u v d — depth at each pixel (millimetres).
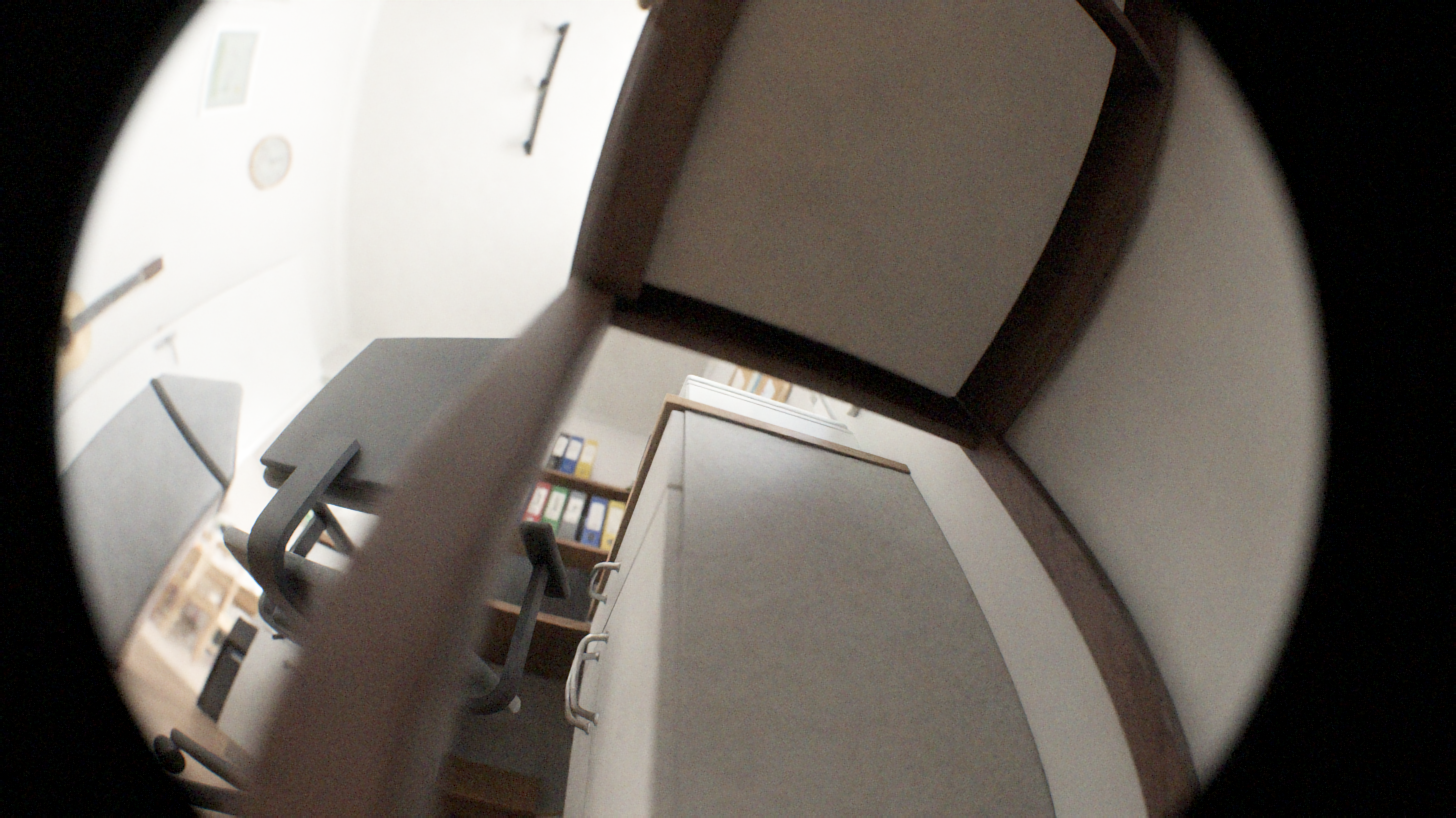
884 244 308
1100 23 125
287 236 1380
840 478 517
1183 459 182
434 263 2041
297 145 1143
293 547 509
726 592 312
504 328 2313
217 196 767
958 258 309
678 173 280
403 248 1965
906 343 363
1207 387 161
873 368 464
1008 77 201
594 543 1587
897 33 199
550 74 1467
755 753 204
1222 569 110
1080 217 297
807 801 178
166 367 696
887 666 288
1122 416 265
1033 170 248
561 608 1349
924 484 563
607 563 610
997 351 424
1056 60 174
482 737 971
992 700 269
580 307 273
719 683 243
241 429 1263
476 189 1812
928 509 530
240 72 503
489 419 151
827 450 568
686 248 316
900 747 221
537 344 212
